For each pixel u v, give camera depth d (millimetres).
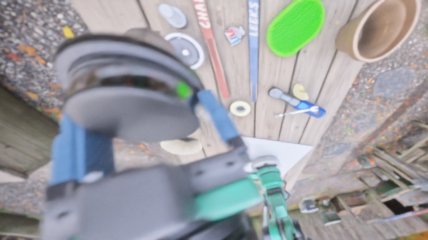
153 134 91
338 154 2201
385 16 252
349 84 406
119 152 1390
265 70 334
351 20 267
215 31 263
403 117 1754
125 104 64
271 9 253
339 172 2804
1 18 640
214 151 535
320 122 511
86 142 71
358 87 1281
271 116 449
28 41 709
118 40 66
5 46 710
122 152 1395
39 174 1429
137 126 80
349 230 4117
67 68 68
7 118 830
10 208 1805
